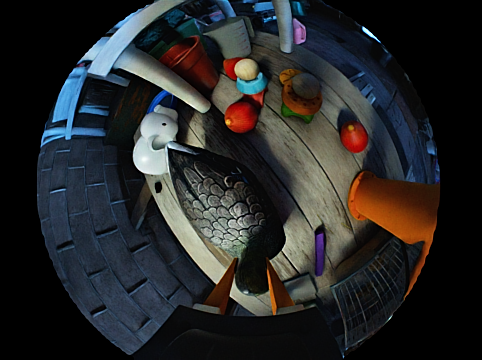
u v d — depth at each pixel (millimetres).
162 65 103
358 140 130
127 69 61
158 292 437
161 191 372
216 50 253
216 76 244
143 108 394
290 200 248
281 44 160
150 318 237
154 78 113
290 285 251
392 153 124
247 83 170
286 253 260
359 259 156
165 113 204
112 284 222
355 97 150
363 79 443
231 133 274
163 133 212
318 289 227
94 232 304
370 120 146
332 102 184
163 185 365
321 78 177
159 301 388
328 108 191
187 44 139
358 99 147
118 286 248
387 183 90
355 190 185
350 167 193
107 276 228
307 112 156
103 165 555
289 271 261
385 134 128
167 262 666
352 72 490
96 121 492
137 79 268
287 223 254
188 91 190
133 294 292
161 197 376
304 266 246
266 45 199
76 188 259
